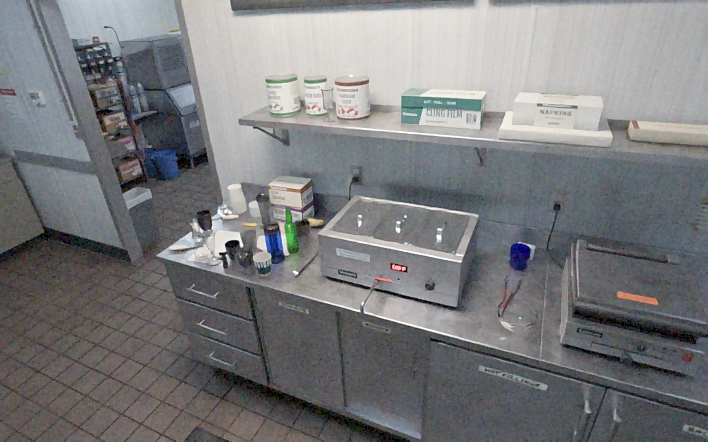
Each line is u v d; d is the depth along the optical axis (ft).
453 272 5.136
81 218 12.290
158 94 17.270
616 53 5.077
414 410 6.257
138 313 10.190
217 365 7.860
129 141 16.614
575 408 4.765
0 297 11.061
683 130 4.736
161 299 10.625
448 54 5.905
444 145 6.551
